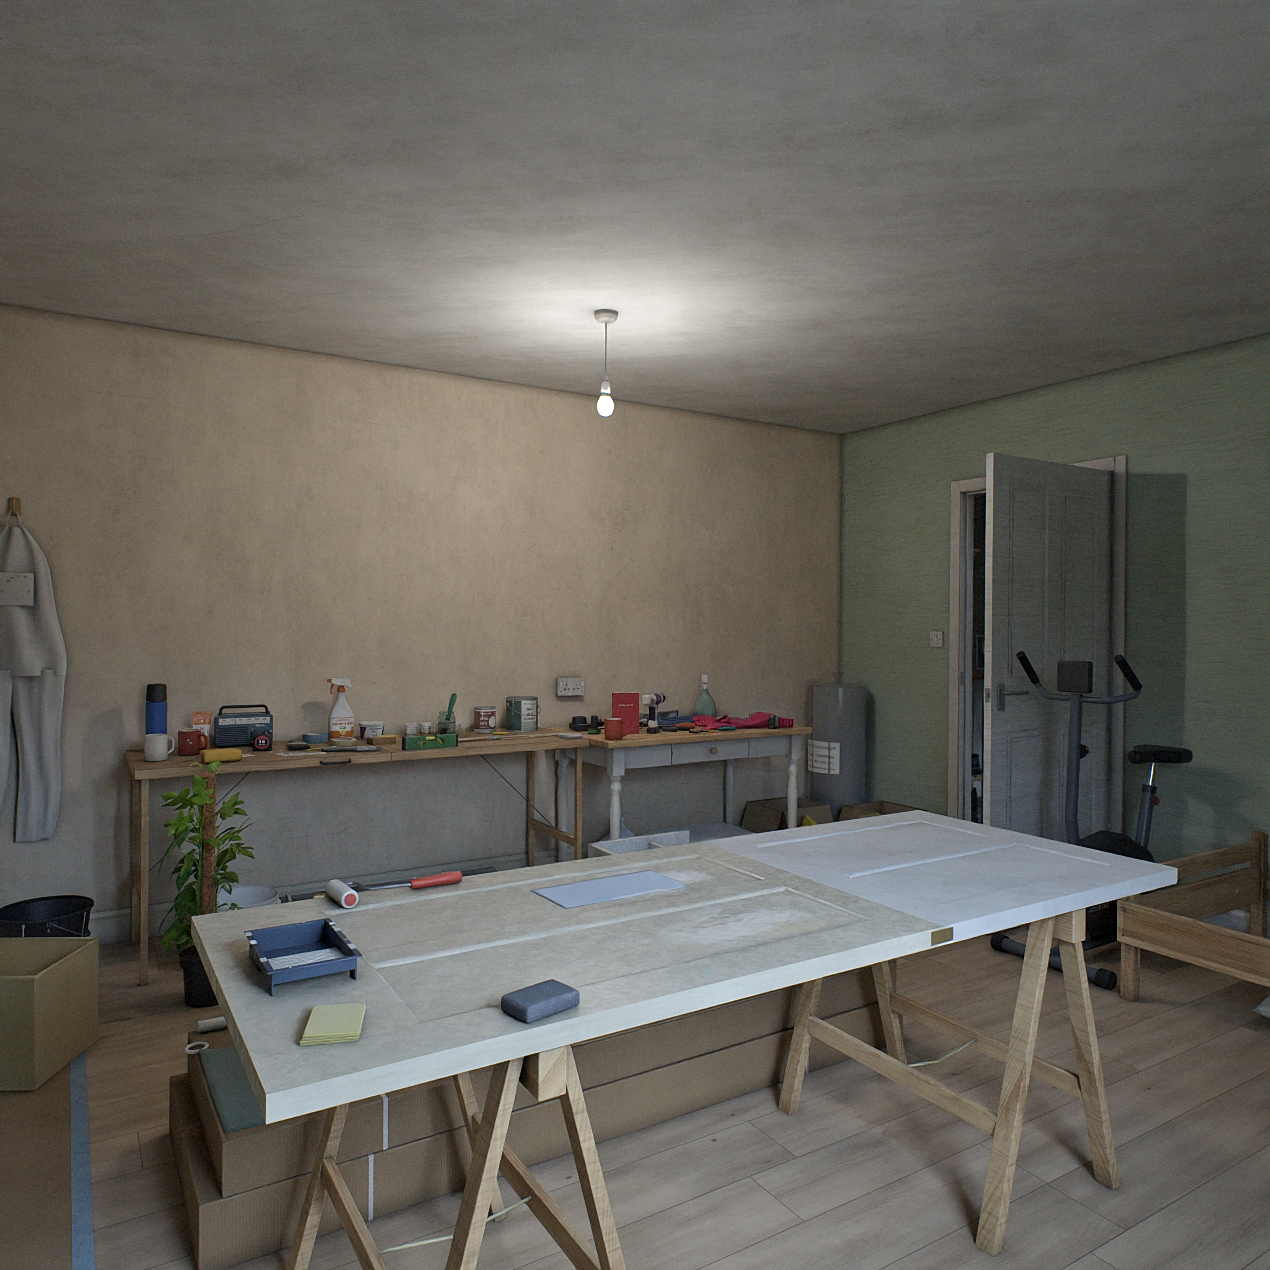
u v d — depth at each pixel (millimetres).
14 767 3472
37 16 1794
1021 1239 1916
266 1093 1084
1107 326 3601
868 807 5249
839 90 2023
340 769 4109
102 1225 1939
